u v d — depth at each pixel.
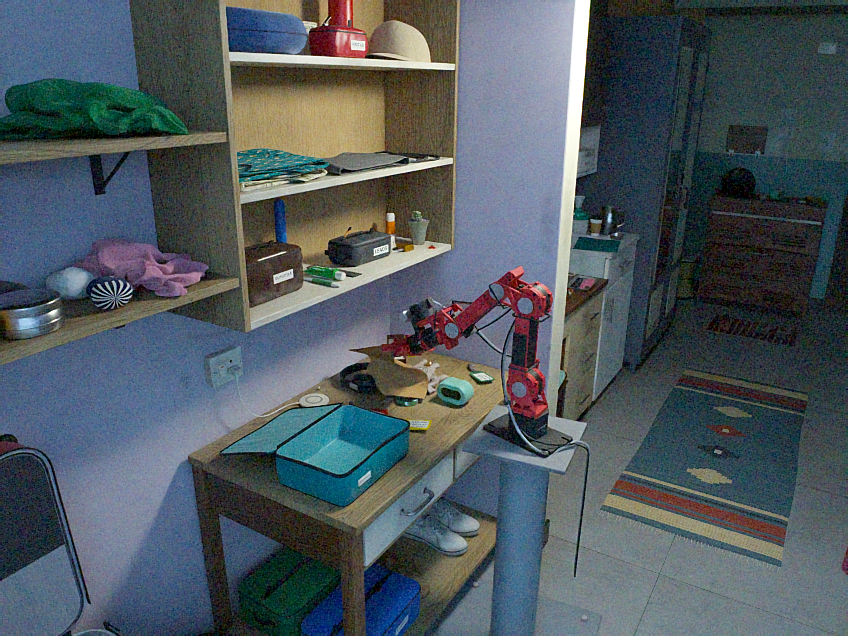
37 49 1.212
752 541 2.485
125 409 1.534
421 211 2.203
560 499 2.752
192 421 1.718
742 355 4.237
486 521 2.395
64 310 1.191
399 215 2.254
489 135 2.028
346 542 1.474
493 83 1.972
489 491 2.430
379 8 2.042
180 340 1.636
